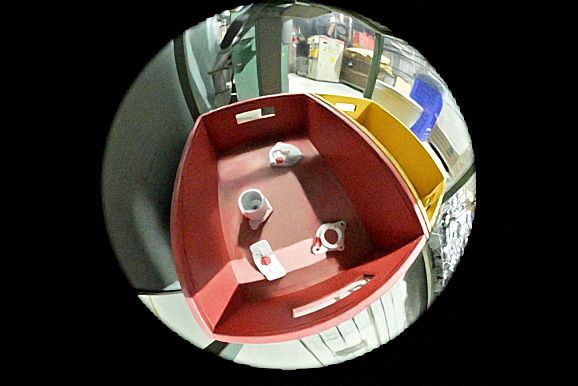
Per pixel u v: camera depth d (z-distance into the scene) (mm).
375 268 115
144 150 88
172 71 95
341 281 138
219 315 66
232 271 181
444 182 135
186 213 125
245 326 58
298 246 222
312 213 259
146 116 75
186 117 243
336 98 326
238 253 209
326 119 257
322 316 63
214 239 178
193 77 232
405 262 72
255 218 234
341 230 221
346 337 146
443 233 175
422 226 91
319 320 57
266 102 284
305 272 193
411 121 340
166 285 56
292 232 237
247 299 154
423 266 264
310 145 370
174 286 69
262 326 60
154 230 90
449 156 601
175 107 172
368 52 922
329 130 265
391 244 156
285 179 303
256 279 183
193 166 178
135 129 56
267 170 317
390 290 263
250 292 165
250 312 100
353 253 208
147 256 53
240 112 281
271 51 344
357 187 236
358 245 216
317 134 323
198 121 219
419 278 229
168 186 156
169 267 85
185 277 67
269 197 278
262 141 380
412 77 1292
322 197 279
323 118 267
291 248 220
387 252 138
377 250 183
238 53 477
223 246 201
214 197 248
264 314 92
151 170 109
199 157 210
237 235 229
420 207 106
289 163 320
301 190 288
